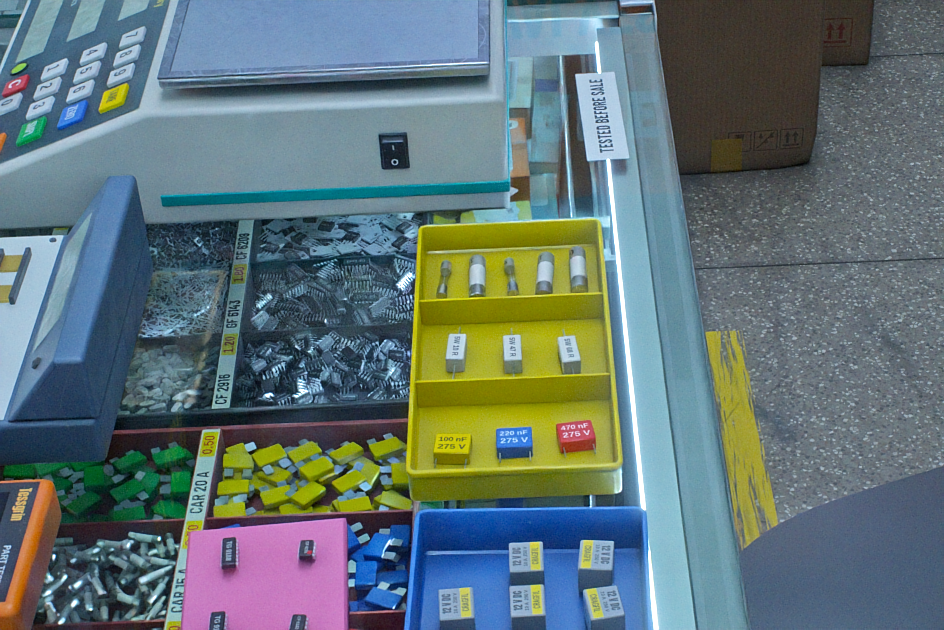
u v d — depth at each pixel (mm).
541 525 871
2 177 1097
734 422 2420
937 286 2637
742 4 2733
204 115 1071
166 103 1078
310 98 1074
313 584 859
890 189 2842
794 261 2704
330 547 878
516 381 961
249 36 1105
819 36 2770
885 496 1697
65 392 917
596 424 953
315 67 1068
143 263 1049
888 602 1592
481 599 858
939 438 2376
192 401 989
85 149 1085
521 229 1076
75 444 937
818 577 1621
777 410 2436
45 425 930
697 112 2839
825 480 2323
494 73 1086
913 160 2904
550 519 869
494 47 1112
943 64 3138
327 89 1081
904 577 1614
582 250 1064
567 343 994
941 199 2813
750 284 2664
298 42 1095
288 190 1101
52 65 1178
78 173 1095
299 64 1074
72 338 919
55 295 991
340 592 854
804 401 2448
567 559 876
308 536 884
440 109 1068
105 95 1105
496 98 1065
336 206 1108
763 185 2871
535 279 1059
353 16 1118
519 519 869
